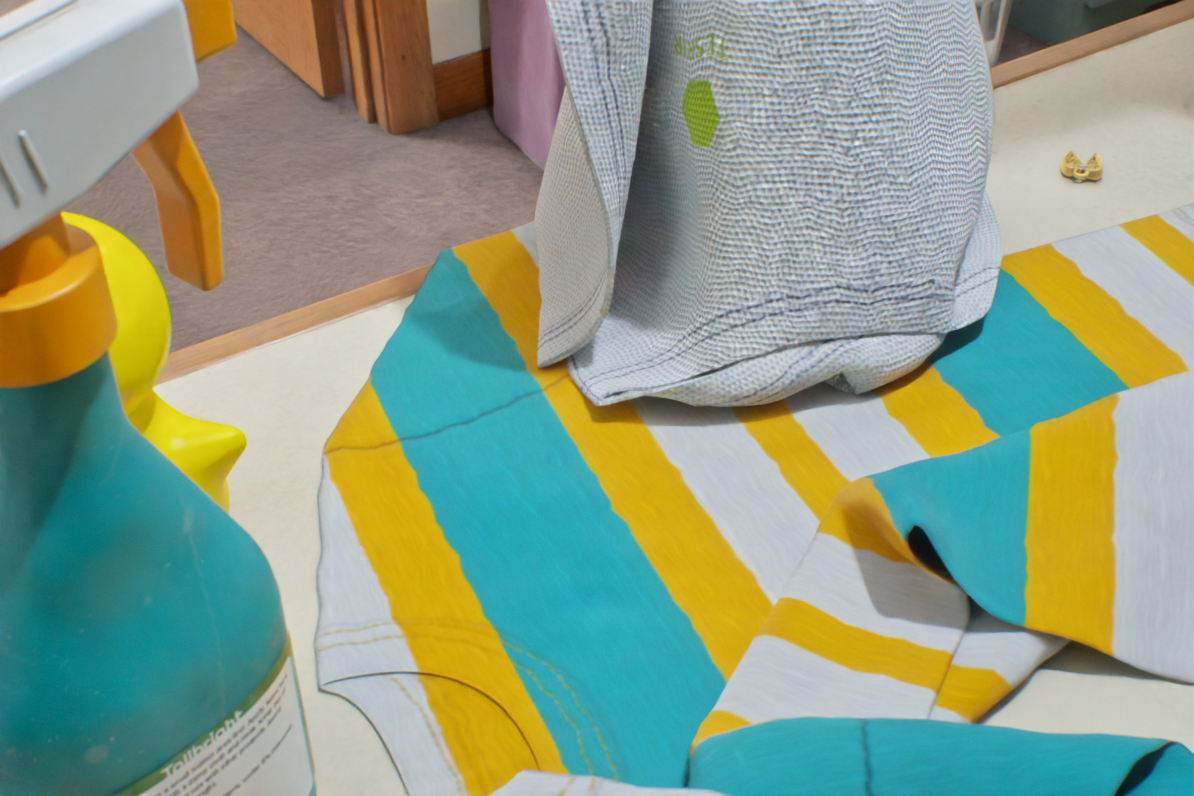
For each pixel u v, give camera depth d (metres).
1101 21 2.720
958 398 0.604
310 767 0.465
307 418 0.614
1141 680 0.505
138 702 0.396
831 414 0.600
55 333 0.352
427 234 2.416
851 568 0.533
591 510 0.566
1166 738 0.488
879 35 0.562
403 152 2.594
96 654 0.388
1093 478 0.554
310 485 0.586
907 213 0.587
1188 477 0.550
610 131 0.575
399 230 2.427
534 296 0.662
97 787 0.399
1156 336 0.627
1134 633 0.509
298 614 0.539
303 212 2.473
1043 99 0.769
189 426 0.540
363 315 0.662
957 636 0.508
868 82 0.564
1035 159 0.730
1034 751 0.459
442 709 0.504
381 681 0.514
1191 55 0.794
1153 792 0.463
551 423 0.602
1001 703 0.500
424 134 2.633
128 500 0.382
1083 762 0.457
